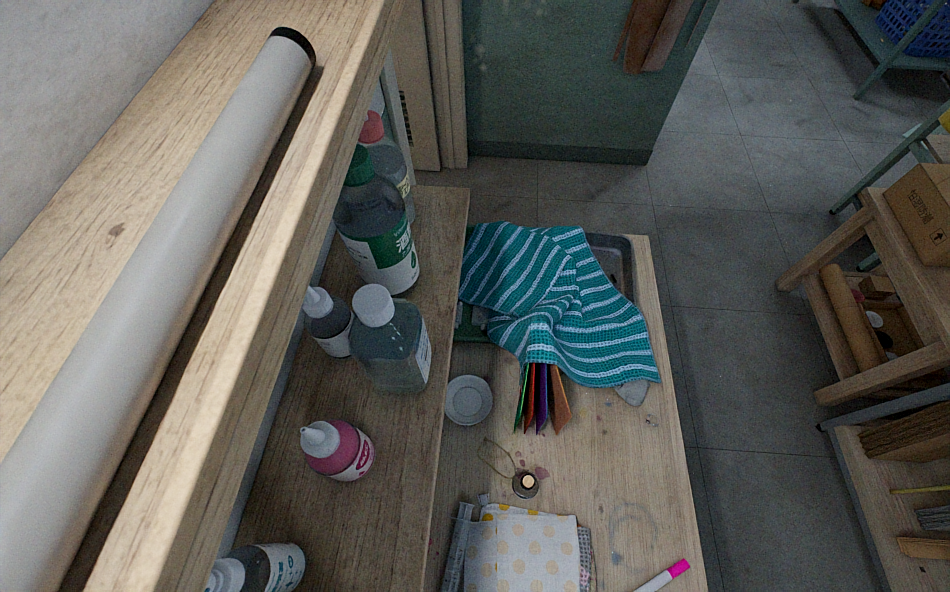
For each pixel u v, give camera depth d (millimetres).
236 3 285
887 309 1617
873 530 1275
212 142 176
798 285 1839
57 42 191
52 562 109
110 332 131
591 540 597
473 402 694
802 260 1685
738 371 1628
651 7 1483
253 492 372
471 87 1896
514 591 534
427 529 360
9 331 157
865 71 2703
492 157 2234
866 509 1302
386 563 346
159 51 247
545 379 588
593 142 2116
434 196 560
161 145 211
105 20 213
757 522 1360
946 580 1186
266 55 210
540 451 659
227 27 270
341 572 342
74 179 198
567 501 622
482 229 844
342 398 417
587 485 634
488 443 664
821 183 2169
